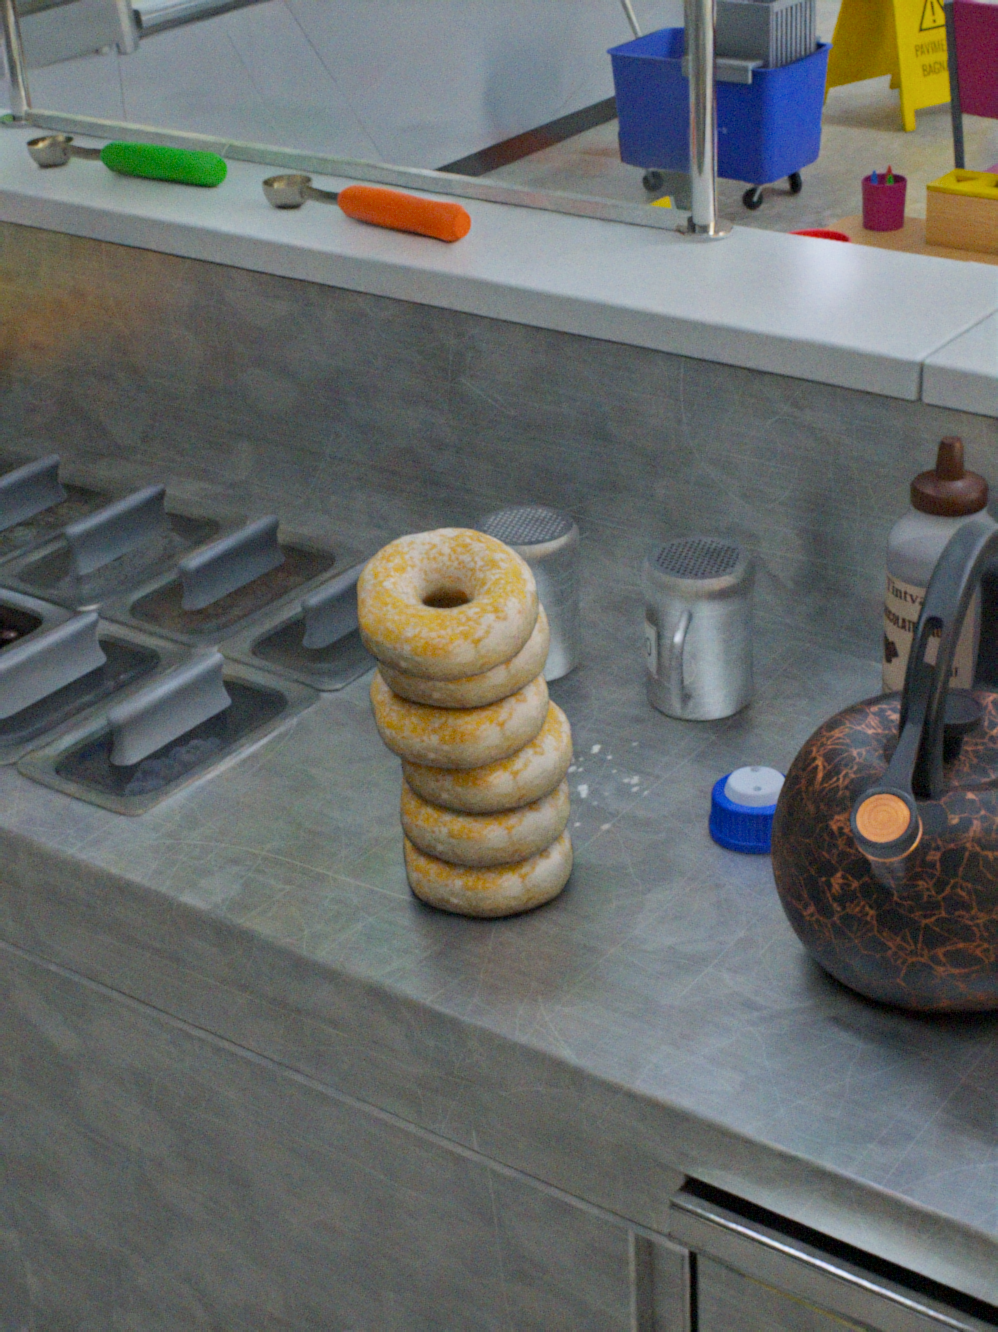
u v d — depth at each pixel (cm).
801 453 145.0
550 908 125.1
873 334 139.7
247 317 170.0
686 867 128.0
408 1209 129.8
